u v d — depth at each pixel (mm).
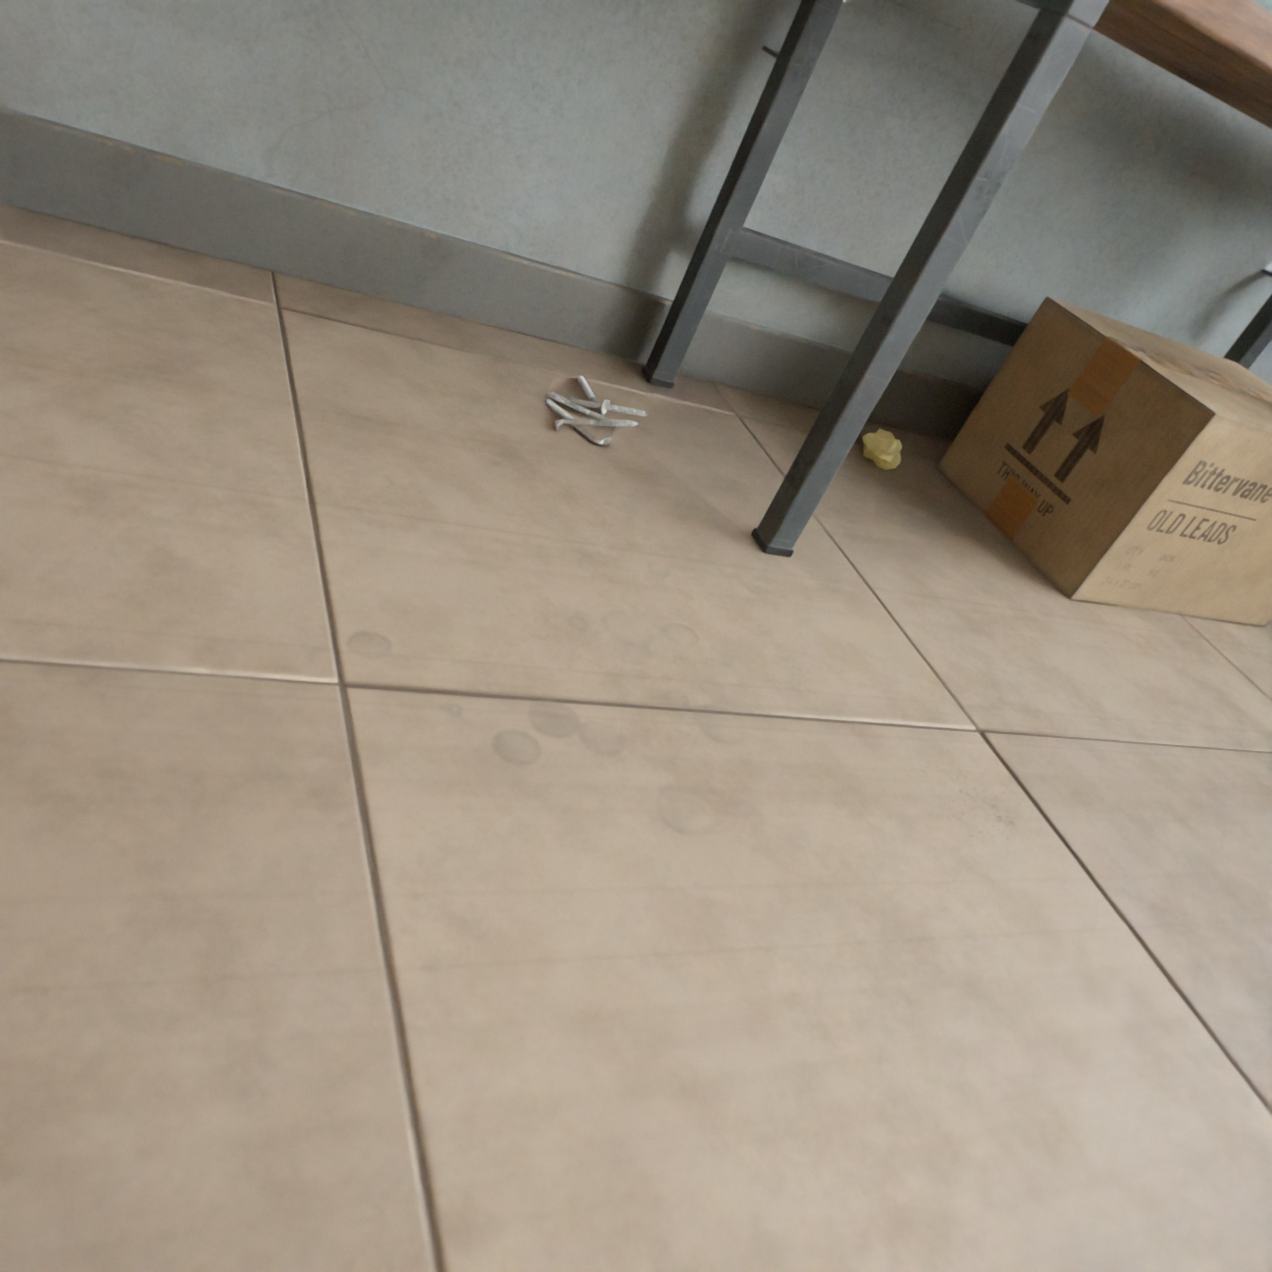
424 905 439
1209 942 640
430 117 854
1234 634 1110
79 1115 326
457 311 960
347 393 769
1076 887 632
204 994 372
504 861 475
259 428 683
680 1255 365
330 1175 341
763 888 526
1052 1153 464
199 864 412
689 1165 393
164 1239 309
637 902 486
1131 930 621
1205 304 1254
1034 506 1041
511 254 945
